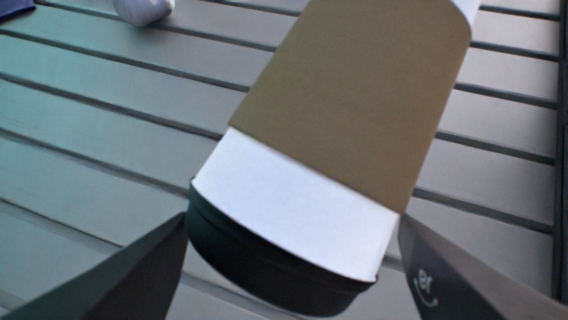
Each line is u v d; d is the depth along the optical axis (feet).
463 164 0.950
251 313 0.802
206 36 1.338
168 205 0.959
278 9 1.366
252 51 1.247
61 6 1.512
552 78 1.076
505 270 0.803
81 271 0.883
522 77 1.088
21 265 0.904
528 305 0.248
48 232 0.947
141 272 0.309
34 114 1.175
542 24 1.199
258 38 1.280
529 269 0.800
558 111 0.997
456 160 0.958
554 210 0.857
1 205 1.050
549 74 1.085
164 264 0.349
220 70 1.211
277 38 1.272
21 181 1.040
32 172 1.053
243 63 1.219
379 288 0.805
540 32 1.180
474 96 1.065
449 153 0.971
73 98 1.256
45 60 1.313
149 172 1.019
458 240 0.847
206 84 1.182
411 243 0.365
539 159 0.964
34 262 0.906
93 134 1.110
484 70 1.115
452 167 0.948
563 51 1.093
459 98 1.066
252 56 1.234
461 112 1.039
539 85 1.067
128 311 0.293
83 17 1.432
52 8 1.483
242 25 1.325
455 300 0.293
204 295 0.829
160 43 1.310
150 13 1.294
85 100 1.231
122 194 0.989
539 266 0.802
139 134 1.095
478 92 1.101
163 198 0.971
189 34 1.363
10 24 1.448
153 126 1.107
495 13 1.246
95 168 1.091
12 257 0.918
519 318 0.236
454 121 1.024
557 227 0.820
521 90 1.062
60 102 1.194
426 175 0.943
